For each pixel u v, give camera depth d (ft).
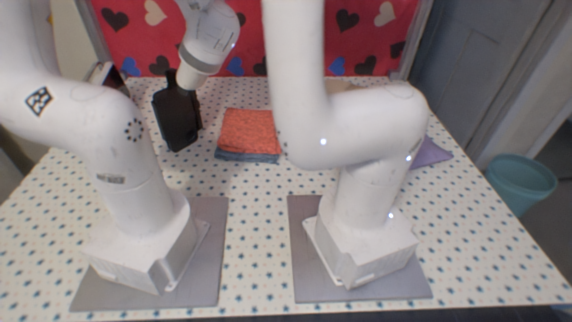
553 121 5.135
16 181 4.544
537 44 4.326
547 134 5.321
